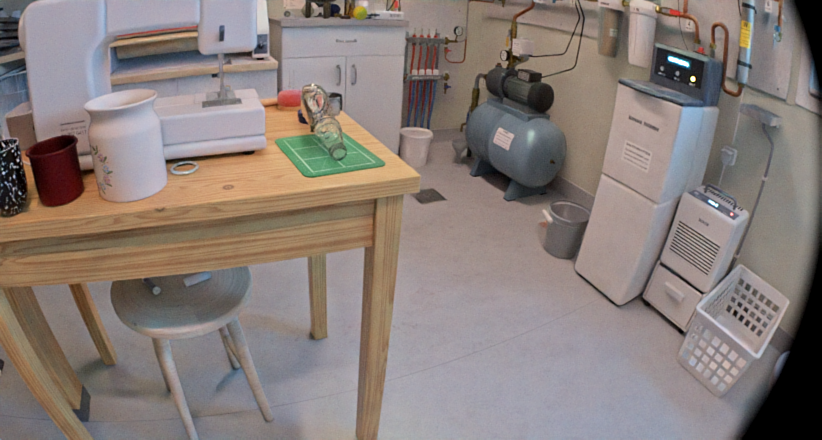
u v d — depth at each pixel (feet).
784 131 3.020
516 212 6.820
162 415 2.987
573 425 2.937
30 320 2.247
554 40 7.103
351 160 2.166
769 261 3.281
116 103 1.763
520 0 7.699
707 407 2.625
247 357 2.803
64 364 2.637
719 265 3.278
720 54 3.837
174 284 2.600
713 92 3.599
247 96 2.379
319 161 2.141
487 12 8.801
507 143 6.874
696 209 3.606
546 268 5.317
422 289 4.970
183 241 1.799
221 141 2.123
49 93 1.675
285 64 6.670
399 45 7.218
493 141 7.212
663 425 2.637
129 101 1.793
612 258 4.477
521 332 4.203
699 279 3.531
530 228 6.327
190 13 1.862
